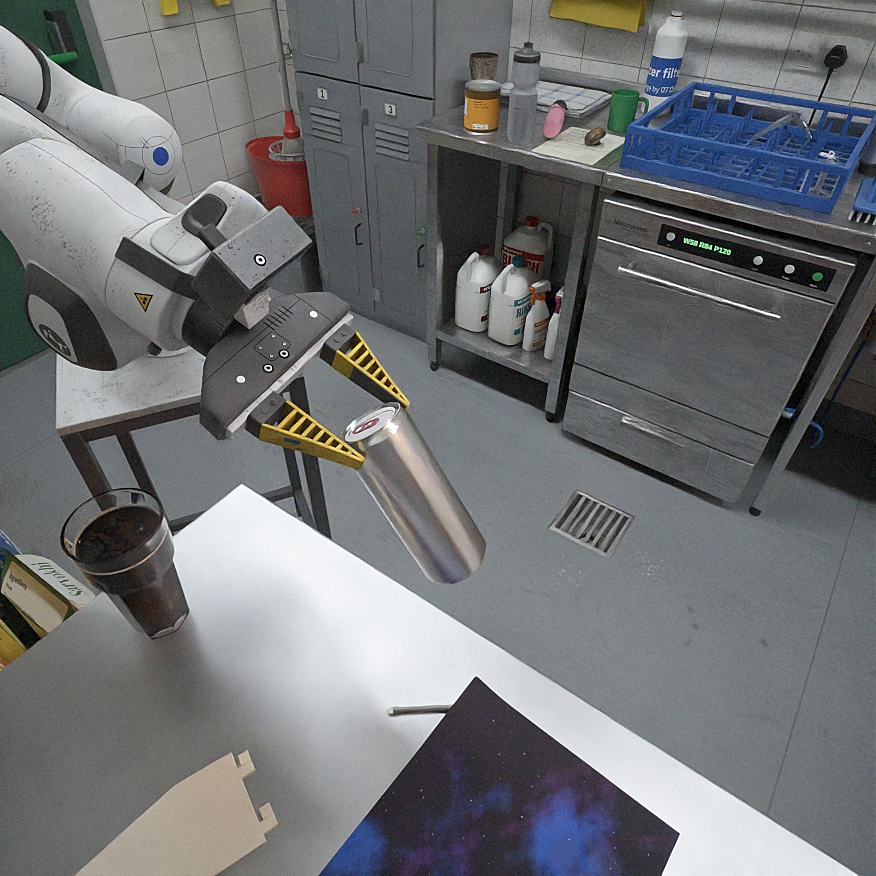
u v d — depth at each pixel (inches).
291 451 64.32
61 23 82.49
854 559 71.50
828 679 61.09
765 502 74.17
